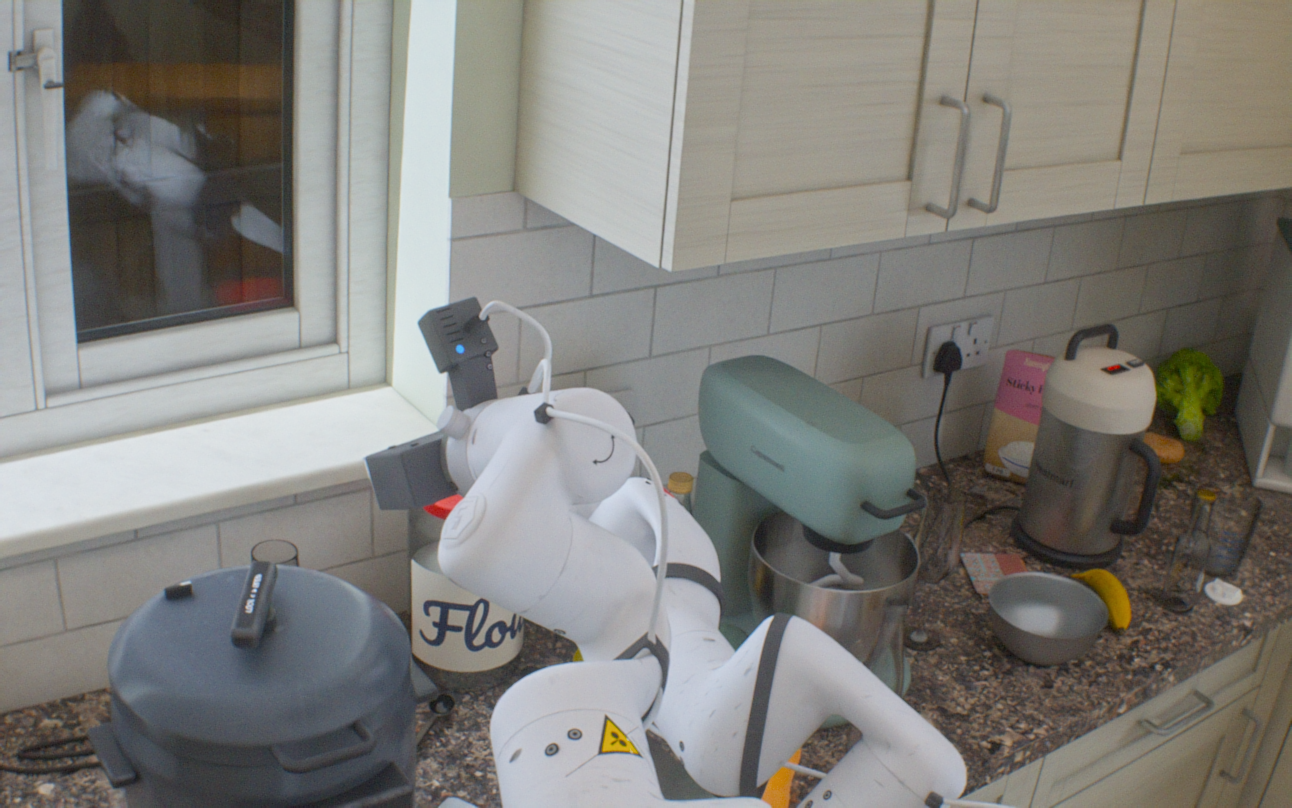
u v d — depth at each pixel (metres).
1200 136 1.911
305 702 1.234
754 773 1.027
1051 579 1.894
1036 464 2.062
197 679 1.238
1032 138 1.700
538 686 0.773
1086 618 1.860
